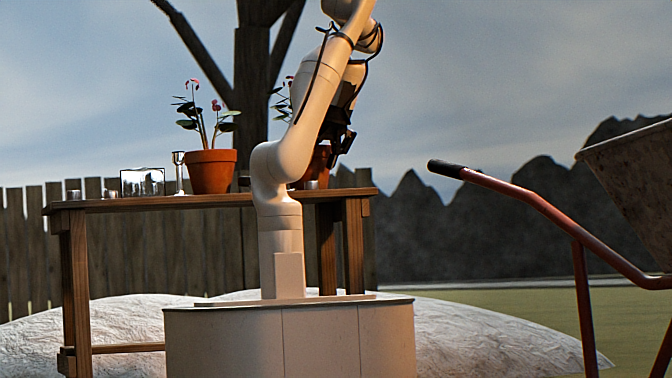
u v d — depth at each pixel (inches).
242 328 115.38
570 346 201.07
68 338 150.79
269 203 123.40
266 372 115.19
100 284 487.09
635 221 112.88
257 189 124.62
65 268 150.82
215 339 116.40
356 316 116.15
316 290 208.58
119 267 487.61
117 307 194.47
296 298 121.84
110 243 487.44
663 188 108.01
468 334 194.95
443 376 186.91
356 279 143.38
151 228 488.51
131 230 488.00
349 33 126.55
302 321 115.58
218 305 120.99
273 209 123.13
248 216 490.99
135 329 187.78
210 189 146.19
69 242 142.16
